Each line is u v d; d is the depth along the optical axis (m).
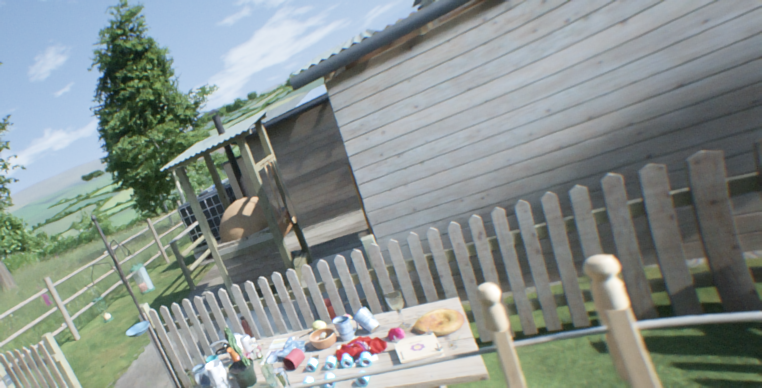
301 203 8.339
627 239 2.550
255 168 5.023
